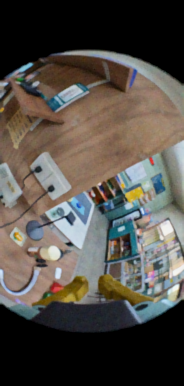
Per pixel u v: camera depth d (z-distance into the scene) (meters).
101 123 0.284
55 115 0.243
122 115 0.255
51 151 0.358
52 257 0.273
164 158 2.342
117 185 3.056
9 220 0.349
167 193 2.789
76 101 0.254
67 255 0.549
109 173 0.356
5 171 0.350
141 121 0.248
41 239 0.463
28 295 0.146
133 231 2.425
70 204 0.848
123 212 3.435
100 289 0.078
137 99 0.203
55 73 0.138
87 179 0.381
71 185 0.404
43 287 0.265
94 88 0.212
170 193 2.758
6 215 0.344
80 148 0.336
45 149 0.358
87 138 0.317
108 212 3.546
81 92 0.198
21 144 0.363
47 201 0.466
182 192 1.917
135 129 0.269
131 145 0.298
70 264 0.521
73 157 0.355
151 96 0.168
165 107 0.173
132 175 2.833
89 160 0.349
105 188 3.174
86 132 0.308
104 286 0.070
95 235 2.408
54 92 0.231
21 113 0.283
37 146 0.358
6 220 0.333
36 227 0.467
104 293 0.063
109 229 3.145
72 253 0.593
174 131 0.218
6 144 0.374
